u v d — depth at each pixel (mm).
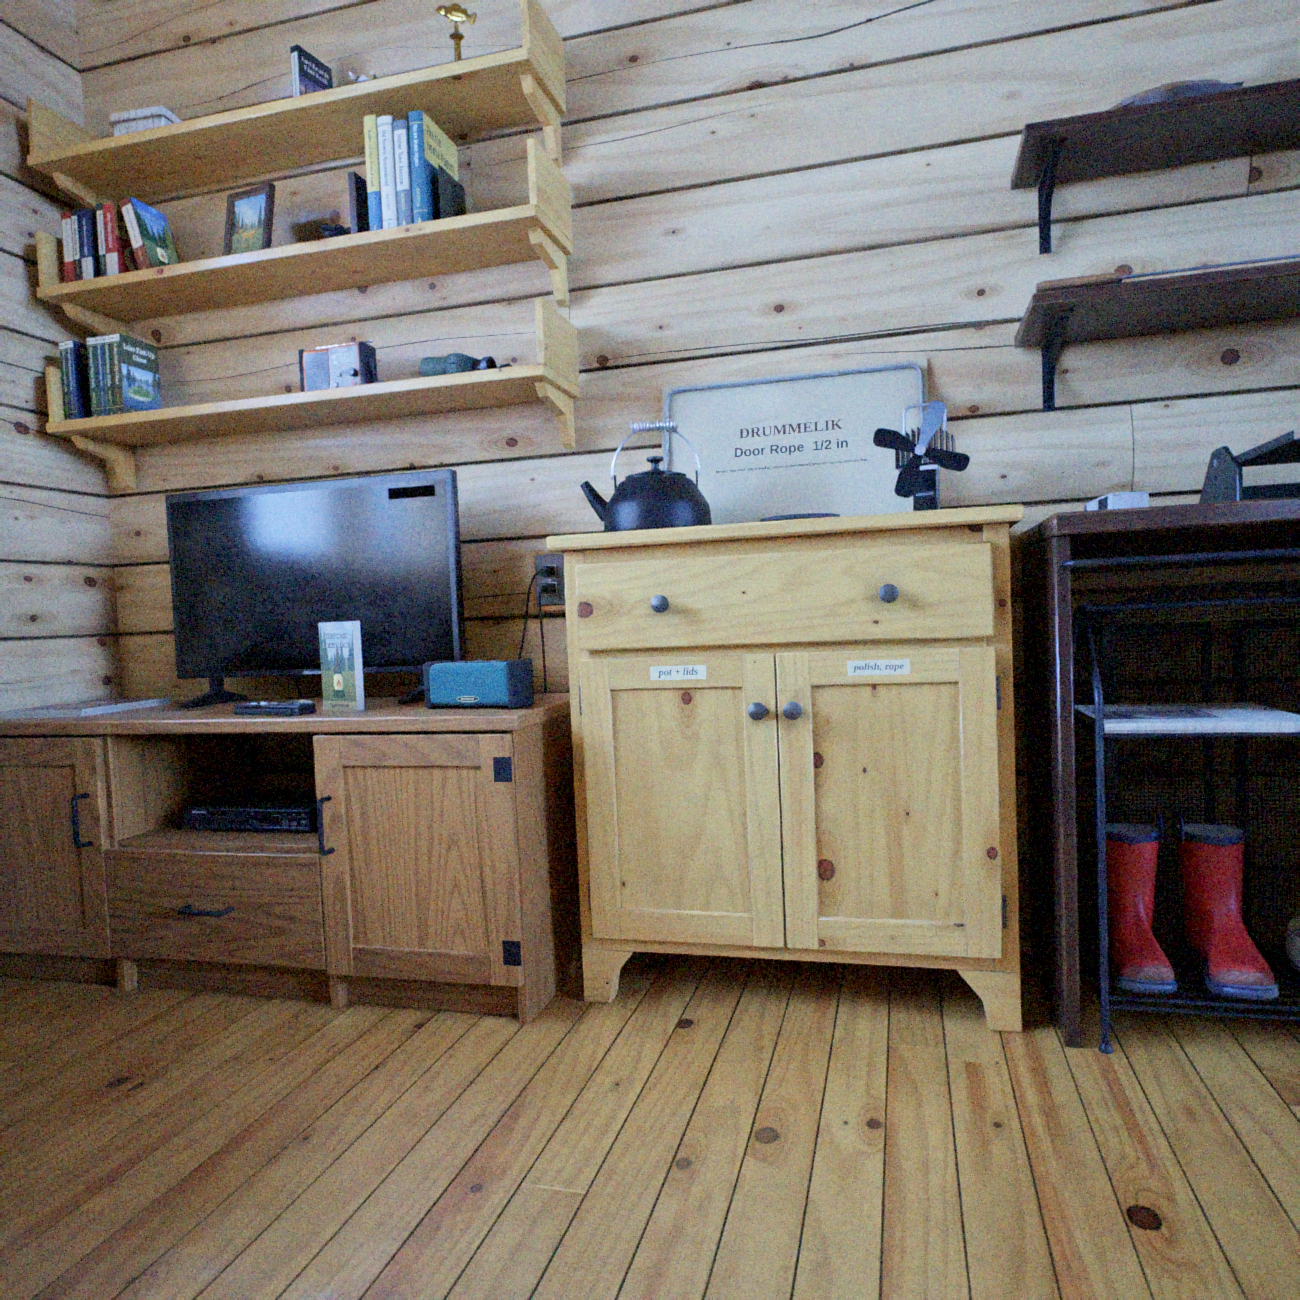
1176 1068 1407
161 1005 1814
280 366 2270
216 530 2136
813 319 1938
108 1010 1801
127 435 2253
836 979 1798
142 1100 1445
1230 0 1723
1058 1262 1007
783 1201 1131
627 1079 1445
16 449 2174
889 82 1873
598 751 1687
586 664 1684
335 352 2058
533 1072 1480
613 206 2044
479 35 2096
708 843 1651
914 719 1547
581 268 2063
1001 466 1854
